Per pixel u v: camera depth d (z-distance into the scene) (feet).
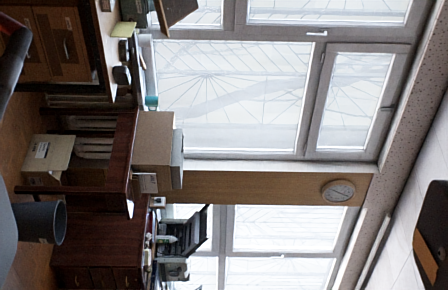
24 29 2.605
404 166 14.693
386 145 14.374
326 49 12.226
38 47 8.453
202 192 15.633
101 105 13.800
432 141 13.370
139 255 13.806
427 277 0.367
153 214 15.225
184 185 15.391
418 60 12.169
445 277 0.338
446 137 12.555
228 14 11.619
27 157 11.788
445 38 11.545
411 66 12.605
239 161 15.103
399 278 15.599
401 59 12.435
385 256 16.923
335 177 15.114
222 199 15.883
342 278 19.300
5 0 7.973
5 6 7.902
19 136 11.442
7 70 2.406
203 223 15.507
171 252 16.461
